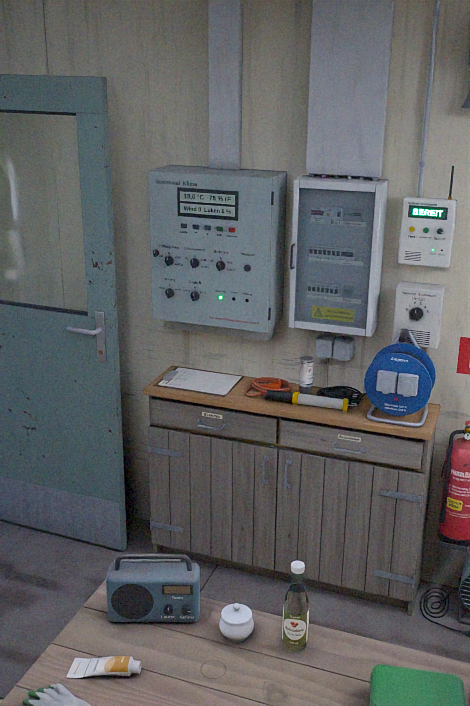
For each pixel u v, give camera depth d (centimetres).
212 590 344.0
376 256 298.9
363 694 189.5
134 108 328.0
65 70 333.2
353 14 281.9
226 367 351.8
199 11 306.2
